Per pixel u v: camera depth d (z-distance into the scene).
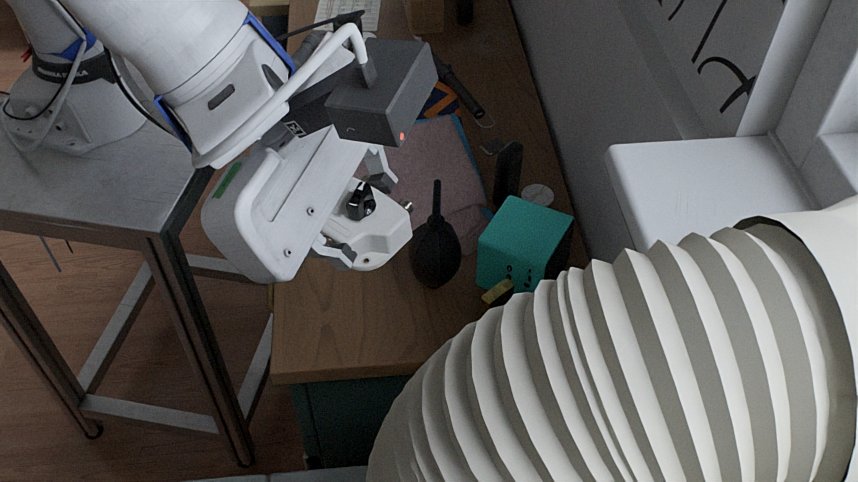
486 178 0.958
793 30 0.499
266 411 1.701
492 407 0.328
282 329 0.802
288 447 1.642
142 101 0.574
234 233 0.524
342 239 0.614
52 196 1.103
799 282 0.307
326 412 0.856
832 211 0.352
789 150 0.544
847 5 0.468
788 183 0.529
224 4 0.504
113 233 1.082
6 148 1.174
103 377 1.638
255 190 0.524
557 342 0.321
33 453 1.633
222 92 0.492
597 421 0.302
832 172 0.495
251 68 0.493
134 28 0.474
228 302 1.906
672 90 0.650
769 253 0.316
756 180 0.531
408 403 0.377
